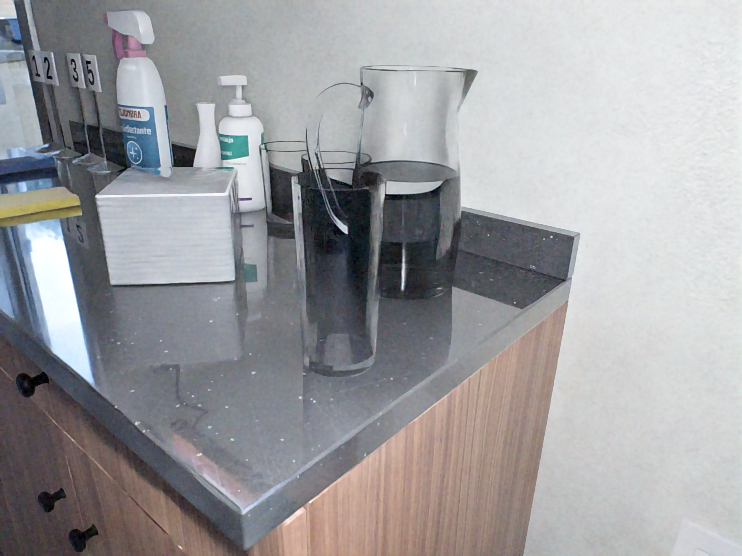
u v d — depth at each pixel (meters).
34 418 0.663
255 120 0.777
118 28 0.892
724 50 0.470
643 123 0.526
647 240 0.554
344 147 0.783
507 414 0.574
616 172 0.555
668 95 0.506
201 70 0.946
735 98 0.474
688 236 0.529
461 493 0.536
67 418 0.571
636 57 0.514
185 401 0.389
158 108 0.917
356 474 0.378
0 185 0.925
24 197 0.816
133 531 0.535
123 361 0.435
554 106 0.576
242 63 0.873
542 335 0.590
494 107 0.619
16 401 0.699
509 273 0.616
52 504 0.656
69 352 0.446
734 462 0.561
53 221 0.754
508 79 0.600
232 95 0.911
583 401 0.653
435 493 0.489
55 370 0.446
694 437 0.580
